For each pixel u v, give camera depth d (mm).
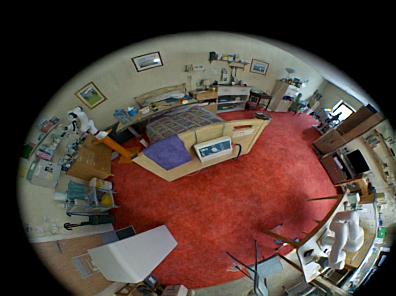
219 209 1227
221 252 1049
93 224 723
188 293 694
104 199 1007
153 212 1220
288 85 881
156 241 749
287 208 1197
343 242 186
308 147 1559
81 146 665
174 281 858
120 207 1236
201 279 890
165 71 524
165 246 807
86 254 355
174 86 905
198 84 1024
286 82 880
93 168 901
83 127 436
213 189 1305
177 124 725
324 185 1280
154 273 896
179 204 1253
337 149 1008
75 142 696
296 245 491
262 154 1464
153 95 948
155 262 517
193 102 562
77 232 464
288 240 616
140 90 745
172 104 569
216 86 1035
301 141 1608
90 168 855
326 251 346
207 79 905
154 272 904
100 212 988
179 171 900
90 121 483
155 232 843
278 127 1725
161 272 914
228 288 804
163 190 1312
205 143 580
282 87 1061
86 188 928
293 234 1067
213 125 475
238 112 1887
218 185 1319
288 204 1214
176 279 877
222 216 1200
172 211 1225
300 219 1131
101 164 1086
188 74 727
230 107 1836
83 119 345
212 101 1399
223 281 869
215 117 747
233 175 1358
